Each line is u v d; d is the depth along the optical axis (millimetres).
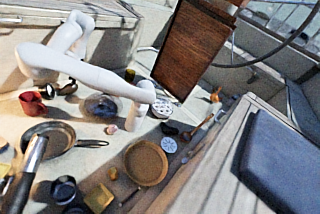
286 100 1027
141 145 817
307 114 955
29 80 790
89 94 939
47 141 593
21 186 468
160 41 1878
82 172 629
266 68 1465
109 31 948
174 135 968
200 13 797
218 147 431
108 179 647
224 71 1579
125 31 1043
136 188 664
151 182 700
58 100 825
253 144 443
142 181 688
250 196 356
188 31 872
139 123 816
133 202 623
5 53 642
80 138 725
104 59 1074
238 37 1699
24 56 433
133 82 1181
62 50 572
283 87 1312
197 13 806
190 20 842
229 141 469
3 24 579
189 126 1084
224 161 405
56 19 680
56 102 812
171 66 1035
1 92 731
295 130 713
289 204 338
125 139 814
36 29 665
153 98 668
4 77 698
